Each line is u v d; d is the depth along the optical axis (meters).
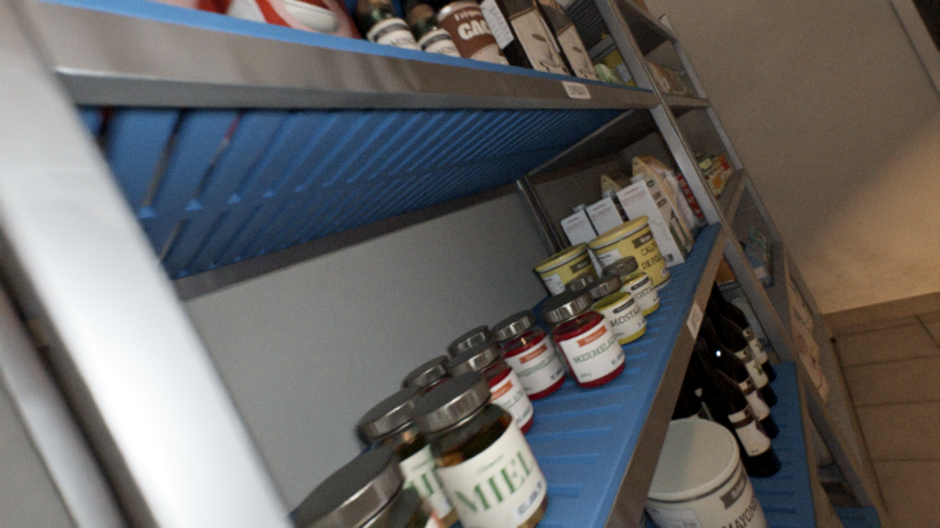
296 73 0.238
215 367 0.592
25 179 0.139
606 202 0.865
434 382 0.495
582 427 0.404
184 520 0.135
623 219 0.865
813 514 0.650
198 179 0.345
